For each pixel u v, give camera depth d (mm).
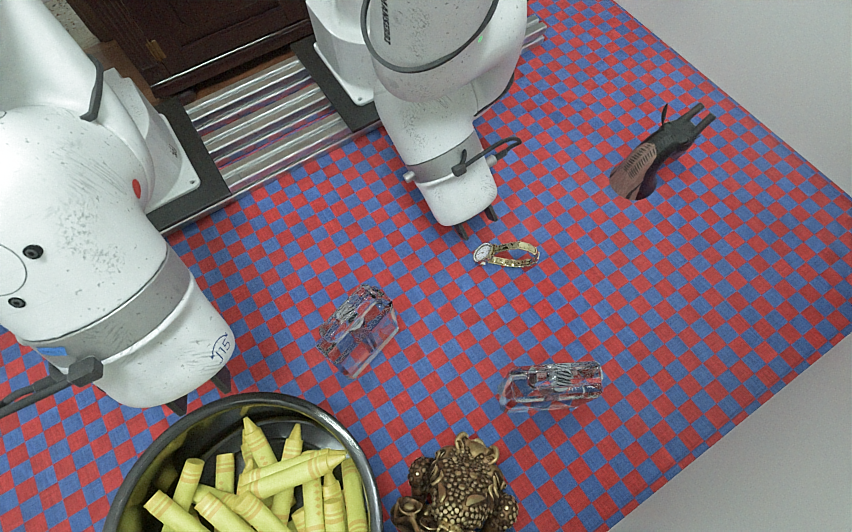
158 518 388
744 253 535
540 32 650
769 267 528
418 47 296
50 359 220
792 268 527
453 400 475
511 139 449
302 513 404
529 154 597
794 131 580
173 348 248
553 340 499
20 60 215
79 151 202
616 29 684
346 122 578
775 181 574
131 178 234
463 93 420
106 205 207
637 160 525
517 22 336
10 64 215
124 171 229
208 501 383
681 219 555
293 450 423
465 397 476
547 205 566
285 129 609
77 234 193
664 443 455
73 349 213
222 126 625
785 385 475
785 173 578
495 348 496
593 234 549
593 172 584
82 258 197
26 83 220
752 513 291
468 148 438
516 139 460
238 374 490
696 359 488
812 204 560
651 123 613
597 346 495
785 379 478
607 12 699
